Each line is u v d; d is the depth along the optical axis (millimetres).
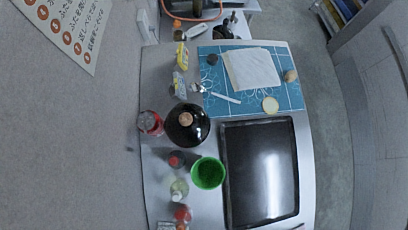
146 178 461
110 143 305
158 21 924
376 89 904
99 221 205
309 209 431
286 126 497
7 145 78
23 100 104
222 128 492
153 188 454
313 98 1373
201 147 485
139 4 519
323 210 1114
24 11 82
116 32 345
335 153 1246
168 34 945
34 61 117
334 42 1375
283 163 469
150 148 482
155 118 382
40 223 91
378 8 609
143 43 594
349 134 1289
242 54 543
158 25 924
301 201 440
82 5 192
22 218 70
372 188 876
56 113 159
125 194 332
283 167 466
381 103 856
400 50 522
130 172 386
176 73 475
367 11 757
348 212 1081
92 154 235
